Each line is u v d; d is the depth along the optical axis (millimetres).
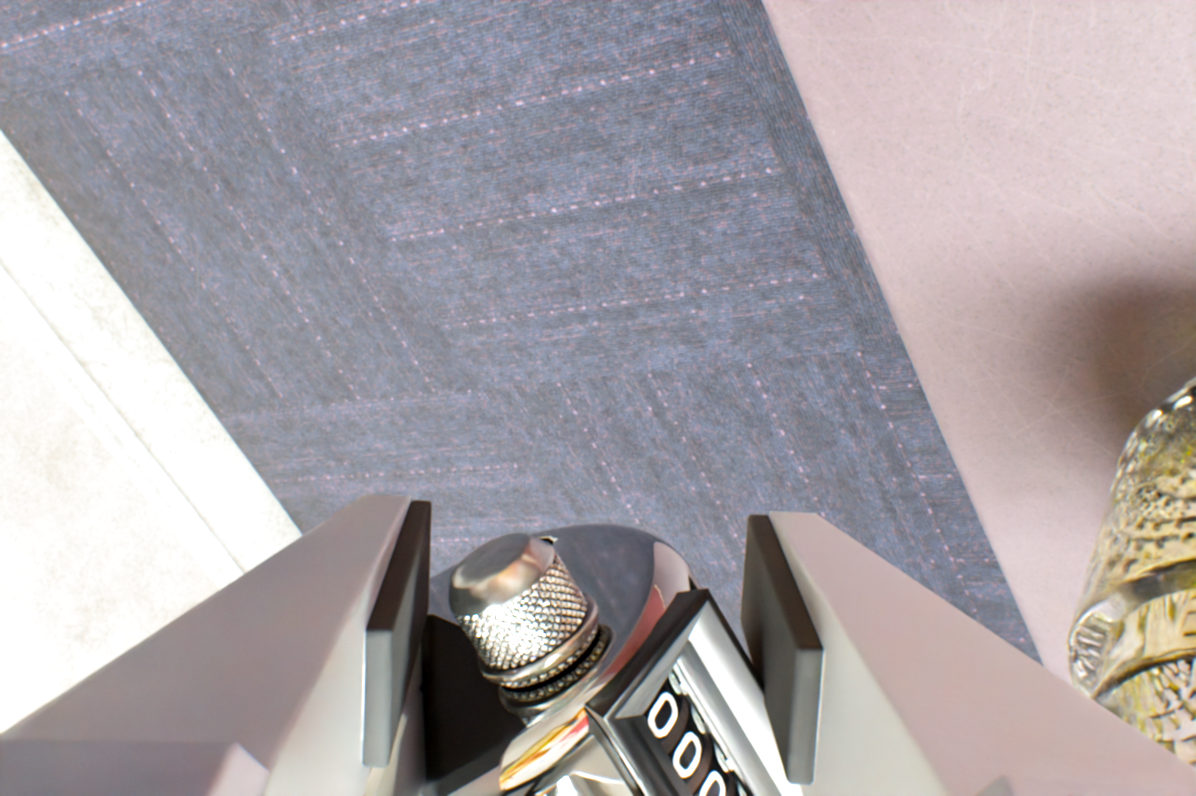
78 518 1999
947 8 315
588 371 1784
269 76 1682
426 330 1854
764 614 130
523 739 117
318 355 1974
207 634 98
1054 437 377
